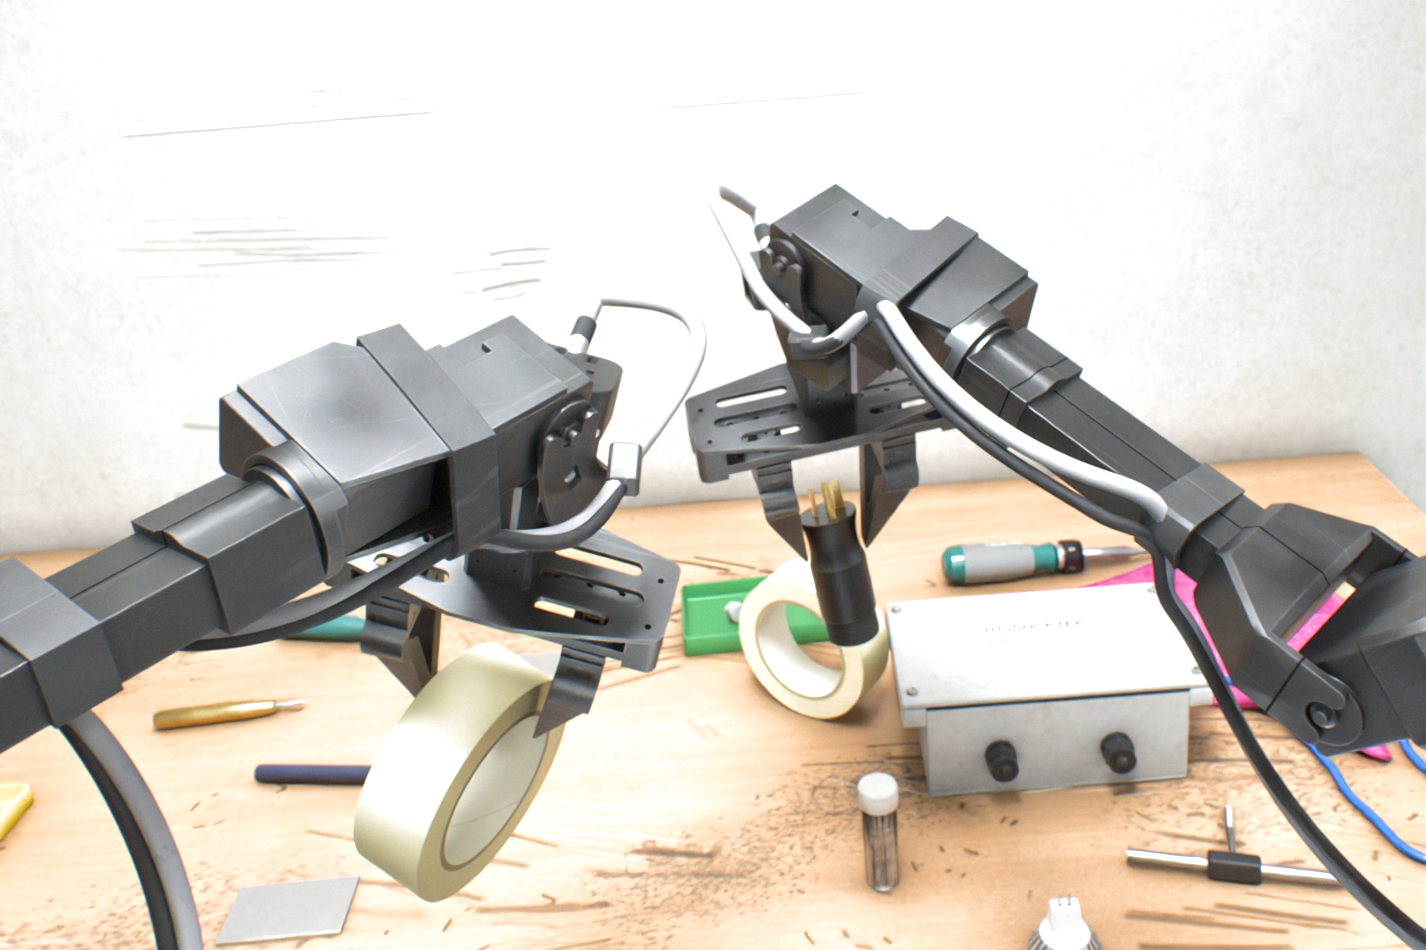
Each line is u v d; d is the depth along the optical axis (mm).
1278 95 1250
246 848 931
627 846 902
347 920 858
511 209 1278
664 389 1341
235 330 1316
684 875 872
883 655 996
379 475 428
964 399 532
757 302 747
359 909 866
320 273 1298
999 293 599
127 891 899
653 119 1251
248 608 396
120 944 854
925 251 609
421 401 453
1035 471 522
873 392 736
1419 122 1260
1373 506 1259
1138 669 913
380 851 604
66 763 1040
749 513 1347
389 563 462
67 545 1393
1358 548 530
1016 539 1254
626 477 519
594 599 564
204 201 1273
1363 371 1343
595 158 1263
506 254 1293
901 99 1247
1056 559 1176
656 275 1302
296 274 1298
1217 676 539
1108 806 901
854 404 704
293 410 437
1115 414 570
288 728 1061
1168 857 837
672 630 1152
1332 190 1281
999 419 526
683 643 1111
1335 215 1289
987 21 1224
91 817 976
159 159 1259
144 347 1321
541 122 1251
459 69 1234
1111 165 1270
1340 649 471
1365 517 1240
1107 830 880
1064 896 828
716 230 1287
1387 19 1228
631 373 1335
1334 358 1338
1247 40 1233
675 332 1321
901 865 865
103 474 1366
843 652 978
